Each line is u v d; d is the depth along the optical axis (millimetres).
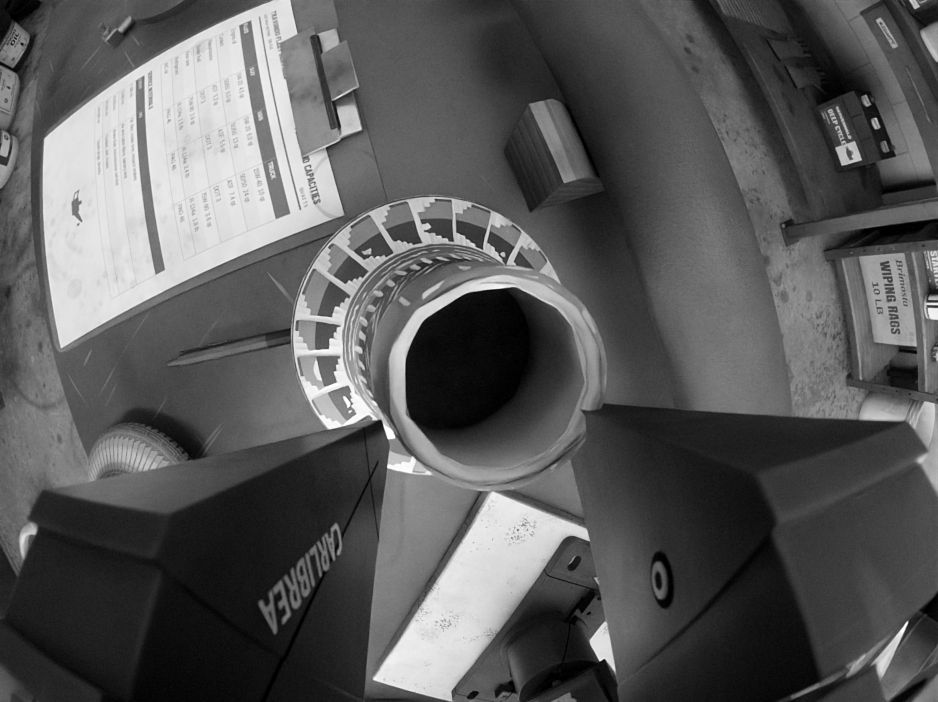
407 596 305
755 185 1262
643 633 53
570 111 222
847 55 975
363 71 274
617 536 70
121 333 269
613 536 73
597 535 86
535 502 301
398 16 272
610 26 172
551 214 295
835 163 1074
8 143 871
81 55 235
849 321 1284
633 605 59
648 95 177
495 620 294
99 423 271
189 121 257
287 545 53
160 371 275
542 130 216
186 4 243
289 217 273
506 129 287
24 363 1041
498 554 290
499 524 288
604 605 78
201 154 261
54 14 215
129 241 260
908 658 860
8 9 673
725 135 1238
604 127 197
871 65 876
